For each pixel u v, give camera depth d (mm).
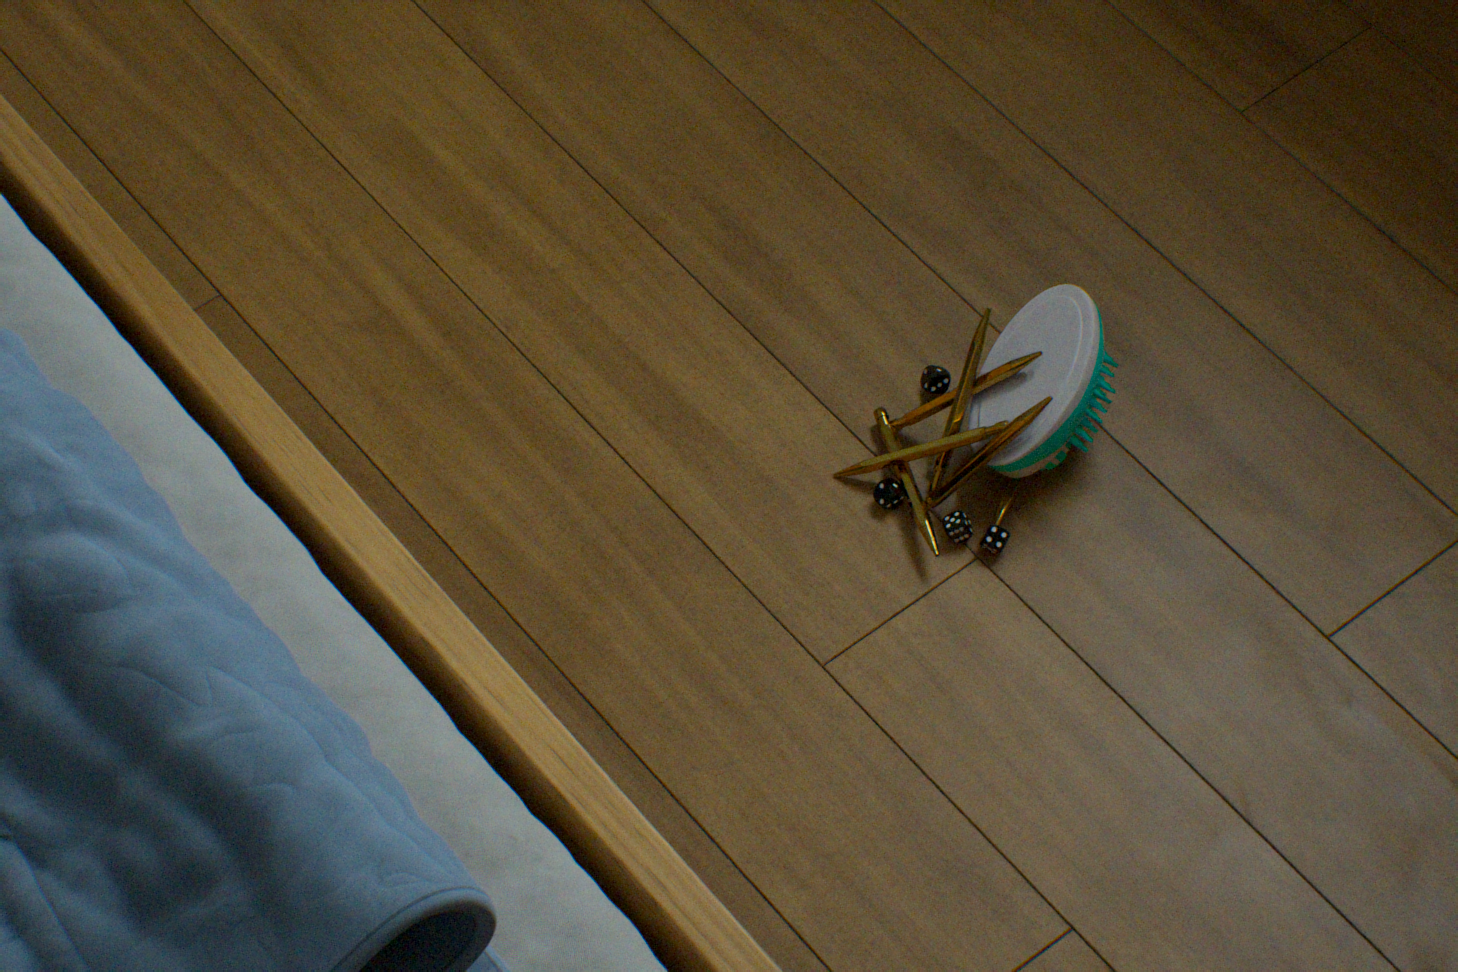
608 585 2235
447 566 2248
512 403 2327
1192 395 2314
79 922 1420
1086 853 2106
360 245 2415
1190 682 2177
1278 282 2370
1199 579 2224
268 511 1707
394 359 2353
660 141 2465
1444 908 2075
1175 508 2258
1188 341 2341
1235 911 2079
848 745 2157
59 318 1760
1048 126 2462
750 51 2515
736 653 2201
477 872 1554
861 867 2105
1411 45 2498
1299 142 2446
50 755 1462
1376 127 2452
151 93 2508
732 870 2106
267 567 1665
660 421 2314
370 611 1802
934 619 2212
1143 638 2198
